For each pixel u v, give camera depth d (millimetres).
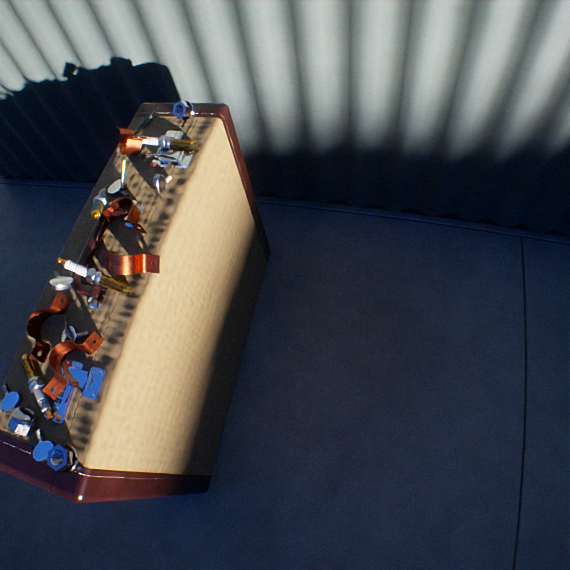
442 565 539
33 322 357
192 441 526
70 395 330
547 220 709
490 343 683
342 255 791
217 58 558
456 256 765
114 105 679
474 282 737
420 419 642
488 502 571
